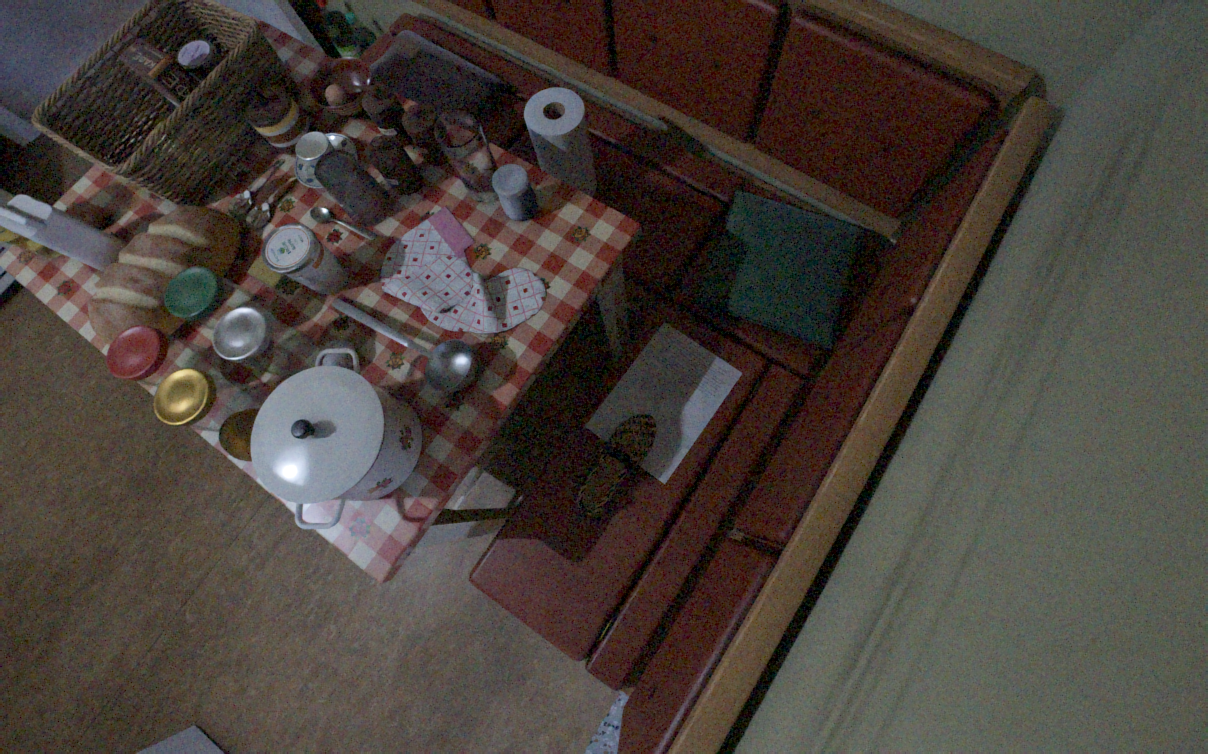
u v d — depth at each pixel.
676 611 0.930
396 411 0.636
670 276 1.069
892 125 0.805
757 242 0.989
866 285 1.092
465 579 1.344
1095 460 0.270
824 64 0.781
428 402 0.713
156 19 0.796
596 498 0.940
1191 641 0.177
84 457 1.472
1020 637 0.249
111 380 1.537
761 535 0.639
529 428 1.450
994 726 0.232
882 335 0.630
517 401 0.729
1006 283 0.522
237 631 1.325
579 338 1.518
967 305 0.594
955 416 0.459
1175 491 0.216
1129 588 0.210
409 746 1.239
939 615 0.317
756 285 0.973
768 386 0.999
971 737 0.240
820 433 0.638
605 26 0.978
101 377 1.541
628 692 0.896
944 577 0.336
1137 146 0.422
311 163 0.778
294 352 0.740
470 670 1.283
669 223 1.102
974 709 0.248
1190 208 0.313
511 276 0.758
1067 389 0.328
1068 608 0.233
